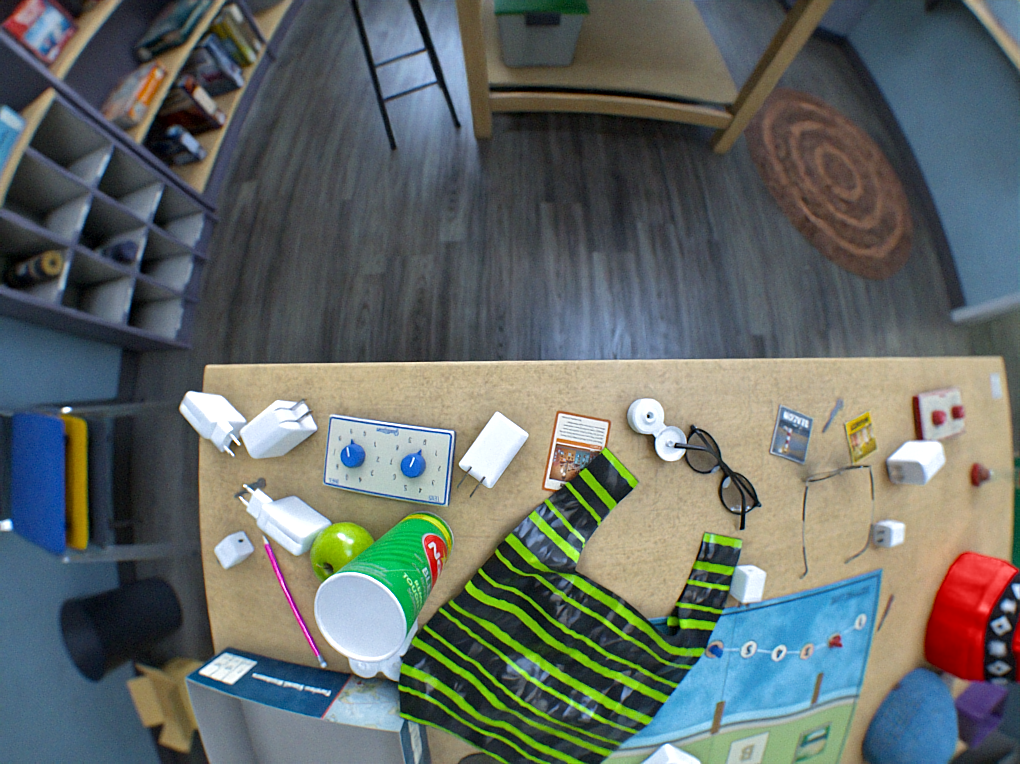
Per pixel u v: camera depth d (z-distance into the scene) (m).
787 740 0.295
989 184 0.857
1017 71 0.541
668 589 0.349
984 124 0.794
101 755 0.521
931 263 1.231
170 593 0.972
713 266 1.211
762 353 1.154
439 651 0.334
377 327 1.179
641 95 1.360
